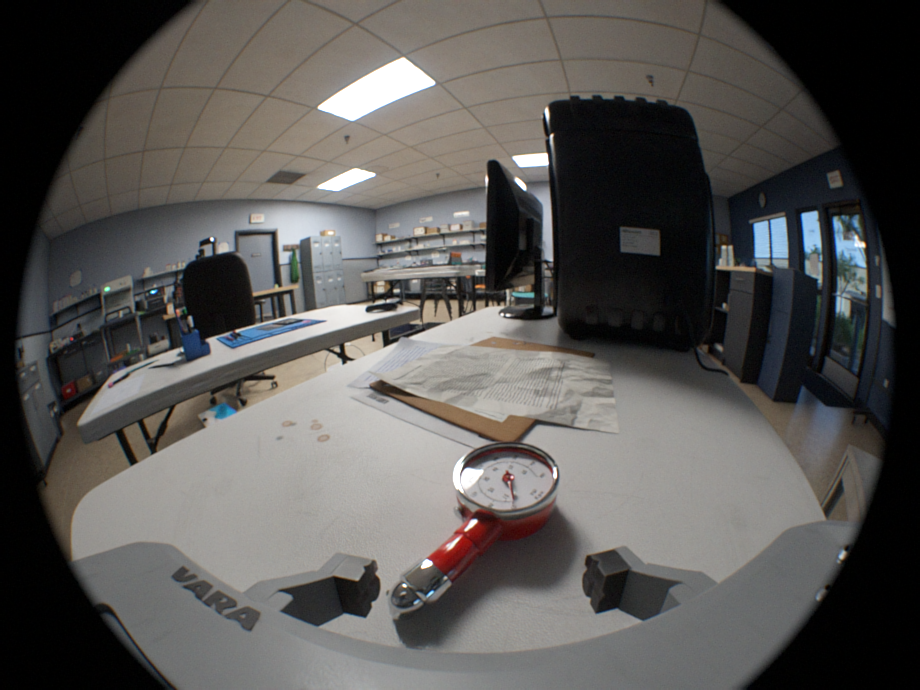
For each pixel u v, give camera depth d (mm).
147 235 2193
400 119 2531
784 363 962
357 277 7207
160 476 137
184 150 1417
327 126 2346
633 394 287
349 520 147
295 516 143
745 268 1295
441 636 78
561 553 118
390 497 169
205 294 1255
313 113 1967
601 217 406
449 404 290
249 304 1489
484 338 562
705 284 343
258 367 556
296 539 125
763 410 1014
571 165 397
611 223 401
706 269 334
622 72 1219
